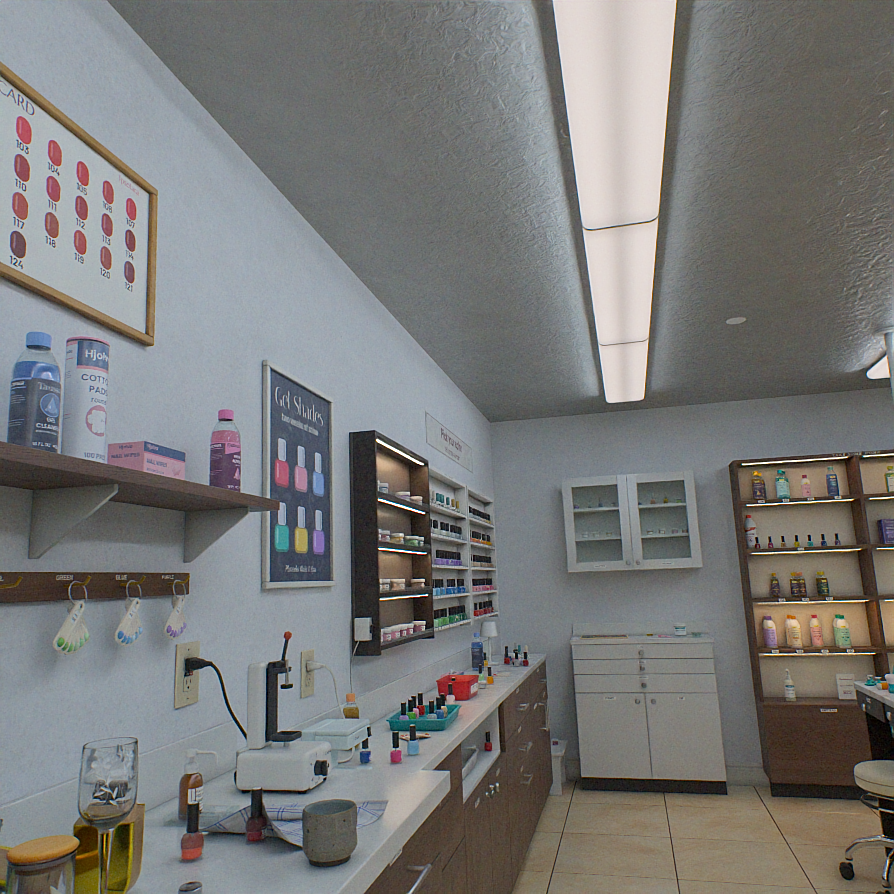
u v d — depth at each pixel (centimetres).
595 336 357.0
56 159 128.2
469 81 172.9
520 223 241.5
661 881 324.6
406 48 161.7
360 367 273.0
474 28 156.8
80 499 115.4
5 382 114.5
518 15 153.8
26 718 113.6
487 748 301.8
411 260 265.6
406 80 171.7
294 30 155.5
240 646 175.1
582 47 155.4
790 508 483.4
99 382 117.6
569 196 225.9
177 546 153.8
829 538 475.4
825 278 298.4
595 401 488.5
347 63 165.6
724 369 424.4
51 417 107.0
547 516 519.9
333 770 159.6
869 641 461.2
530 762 369.0
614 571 503.5
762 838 373.1
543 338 356.8
